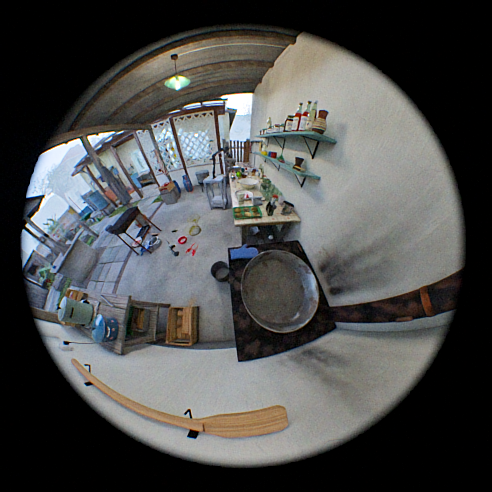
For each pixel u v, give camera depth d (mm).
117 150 2177
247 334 567
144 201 2933
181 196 2897
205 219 2121
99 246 1597
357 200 399
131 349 403
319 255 794
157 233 1781
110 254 1473
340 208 531
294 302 689
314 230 826
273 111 858
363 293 392
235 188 1402
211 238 1786
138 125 948
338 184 497
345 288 529
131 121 716
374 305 250
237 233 1870
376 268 326
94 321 247
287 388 198
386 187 220
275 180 1420
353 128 235
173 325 873
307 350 430
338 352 290
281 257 871
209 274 1377
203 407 127
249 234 1467
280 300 703
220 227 1965
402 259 191
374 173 254
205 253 1589
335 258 623
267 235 1572
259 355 482
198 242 1726
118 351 268
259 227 1693
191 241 1738
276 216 987
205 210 2339
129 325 633
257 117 1400
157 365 331
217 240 1759
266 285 776
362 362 147
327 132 404
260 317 632
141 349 463
